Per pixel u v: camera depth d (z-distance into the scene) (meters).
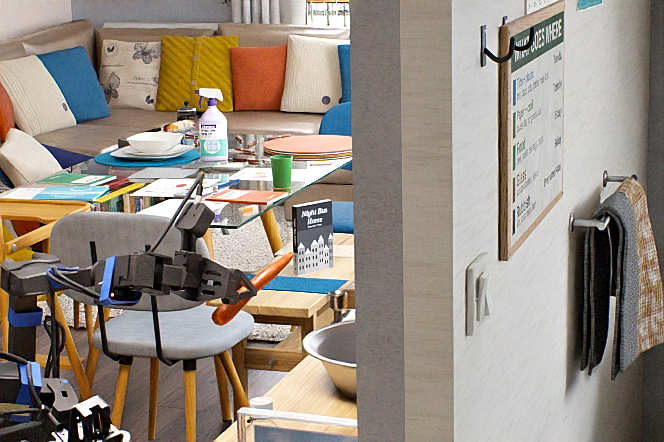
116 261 2.214
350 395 2.786
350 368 2.723
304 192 7.754
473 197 1.865
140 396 5.317
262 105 8.852
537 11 2.172
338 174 7.653
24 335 2.504
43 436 2.586
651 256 2.915
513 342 2.154
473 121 1.846
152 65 9.039
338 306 3.053
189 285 2.242
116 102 9.066
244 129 8.442
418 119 1.753
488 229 1.957
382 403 1.841
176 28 9.225
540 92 2.199
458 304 1.813
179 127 7.480
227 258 7.150
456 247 1.790
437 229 1.774
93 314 6.267
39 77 8.334
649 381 3.797
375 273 1.809
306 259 5.121
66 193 4.964
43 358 4.712
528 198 2.146
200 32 9.146
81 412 1.876
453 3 1.722
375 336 1.826
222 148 5.543
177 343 4.353
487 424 2.006
